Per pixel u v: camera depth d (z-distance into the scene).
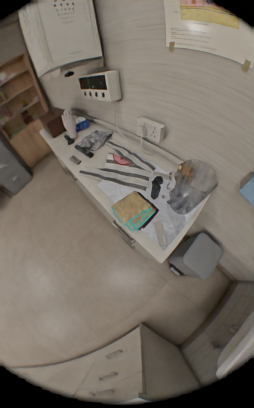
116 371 0.181
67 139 0.812
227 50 0.094
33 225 1.327
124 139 0.761
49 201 1.494
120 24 0.189
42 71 0.300
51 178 1.712
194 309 0.693
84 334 0.647
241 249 0.509
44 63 0.248
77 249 1.147
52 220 1.344
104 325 0.714
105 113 0.780
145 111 0.533
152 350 0.345
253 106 0.162
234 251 0.576
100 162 0.670
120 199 0.536
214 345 0.242
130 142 0.738
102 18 0.173
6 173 1.348
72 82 0.742
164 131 0.534
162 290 0.863
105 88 0.484
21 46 0.513
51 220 1.345
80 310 0.804
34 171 1.874
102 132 0.831
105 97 0.538
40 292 0.886
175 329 0.611
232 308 0.454
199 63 0.196
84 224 1.286
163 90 0.378
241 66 0.104
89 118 0.965
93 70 0.516
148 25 0.157
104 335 0.647
